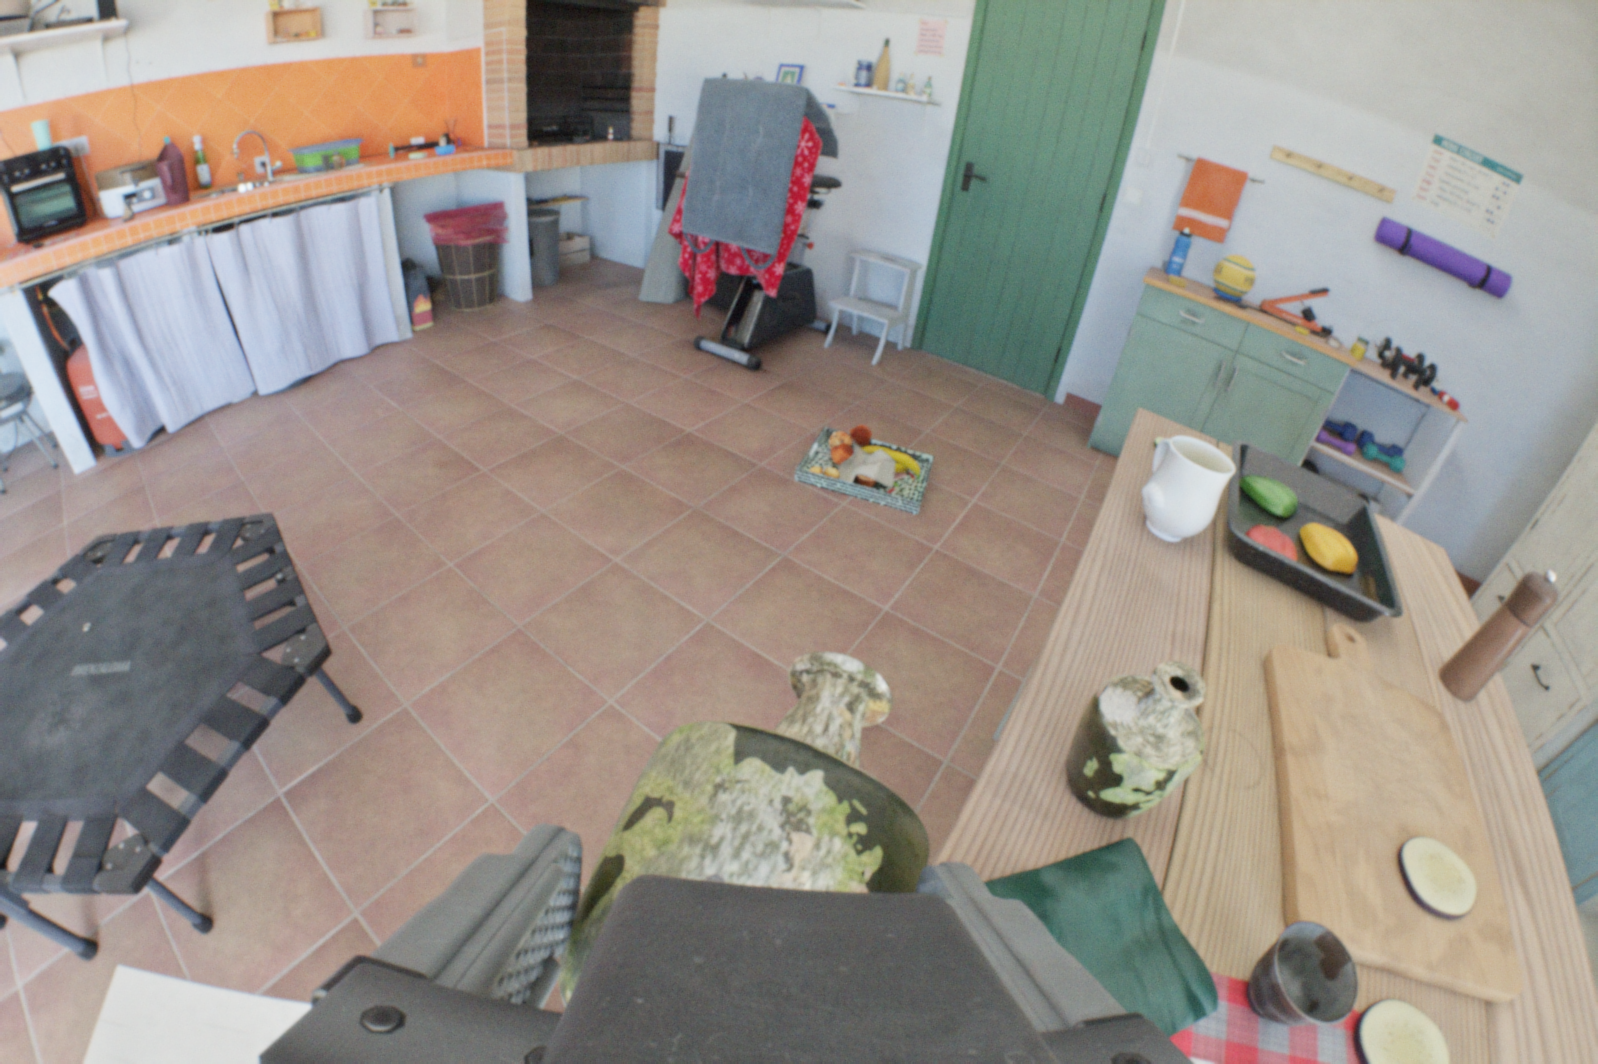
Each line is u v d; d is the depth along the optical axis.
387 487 1.940
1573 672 1.137
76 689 0.843
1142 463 0.833
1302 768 0.403
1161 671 0.344
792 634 1.647
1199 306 2.168
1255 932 0.312
